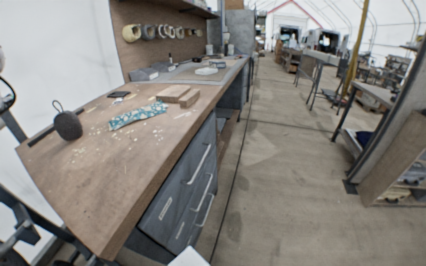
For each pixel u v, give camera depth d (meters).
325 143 1.657
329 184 1.149
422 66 0.416
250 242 0.832
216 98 0.636
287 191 1.153
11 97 0.183
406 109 0.577
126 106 0.565
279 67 6.164
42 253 0.506
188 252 0.195
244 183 1.263
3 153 0.399
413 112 0.547
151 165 0.293
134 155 0.318
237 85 1.841
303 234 0.824
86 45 0.817
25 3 0.349
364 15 1.803
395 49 4.894
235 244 0.828
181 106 0.523
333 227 0.814
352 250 0.636
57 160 0.288
